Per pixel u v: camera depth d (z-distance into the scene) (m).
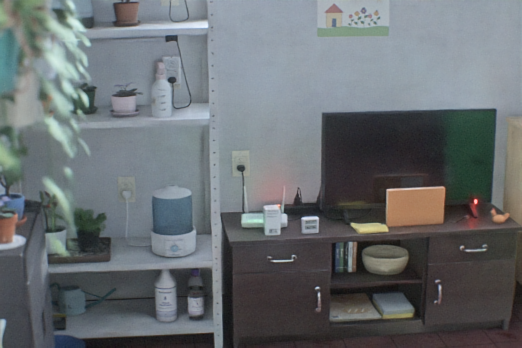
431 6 3.925
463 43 3.984
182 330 3.777
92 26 3.520
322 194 3.874
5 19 1.465
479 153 3.913
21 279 2.797
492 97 4.063
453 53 3.990
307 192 4.071
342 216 3.906
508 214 3.825
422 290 3.843
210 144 3.588
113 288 3.898
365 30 3.916
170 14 3.801
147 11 3.787
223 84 3.904
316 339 3.885
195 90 3.896
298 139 4.005
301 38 3.893
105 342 3.866
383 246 4.032
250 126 3.964
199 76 3.883
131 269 3.683
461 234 3.761
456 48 3.986
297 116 3.978
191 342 3.869
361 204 3.906
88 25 3.485
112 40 3.575
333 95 3.974
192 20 3.776
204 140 3.938
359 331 3.900
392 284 3.834
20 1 1.561
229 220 3.914
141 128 3.909
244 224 3.795
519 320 4.040
